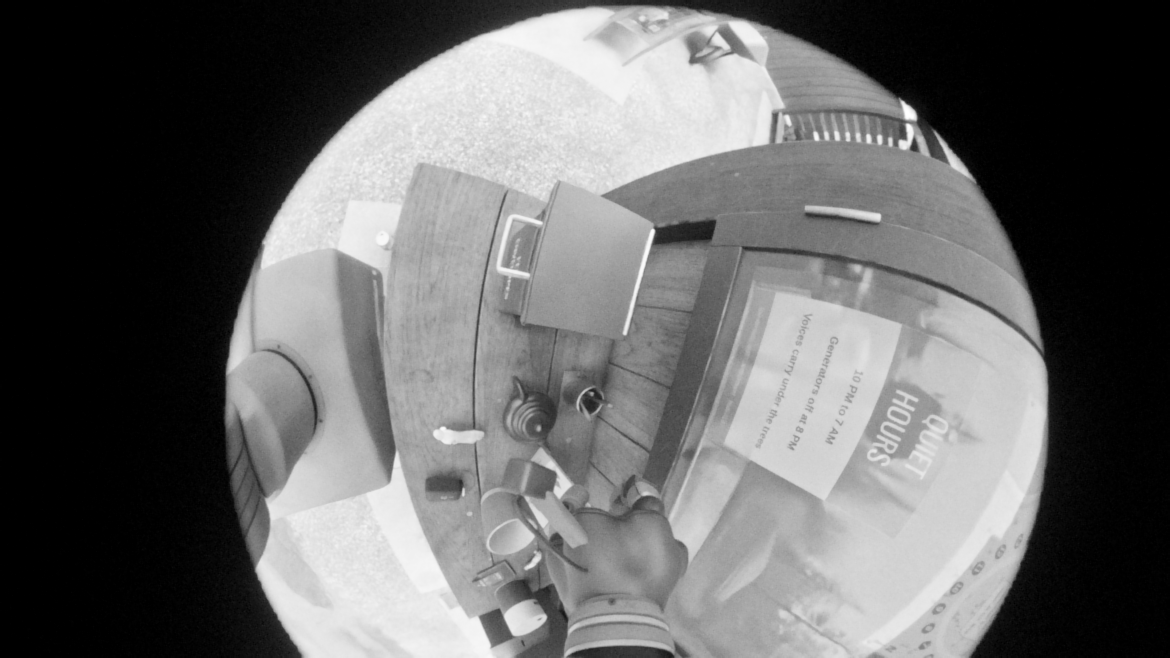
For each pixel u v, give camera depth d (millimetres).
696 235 309
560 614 898
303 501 129
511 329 328
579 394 410
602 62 455
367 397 213
